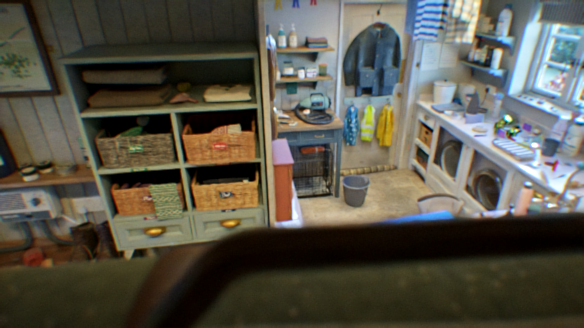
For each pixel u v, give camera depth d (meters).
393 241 0.085
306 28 3.703
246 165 1.929
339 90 4.052
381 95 4.288
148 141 1.531
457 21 2.739
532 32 3.434
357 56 3.946
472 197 3.468
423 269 0.148
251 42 1.674
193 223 1.745
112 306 0.116
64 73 1.348
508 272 0.148
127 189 1.632
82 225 1.924
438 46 4.024
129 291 0.123
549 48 3.426
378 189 4.219
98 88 1.628
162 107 1.492
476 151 3.423
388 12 3.864
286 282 0.130
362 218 3.700
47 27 1.564
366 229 0.087
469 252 0.088
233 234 0.086
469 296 0.132
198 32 1.670
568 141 2.886
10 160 1.739
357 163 4.667
